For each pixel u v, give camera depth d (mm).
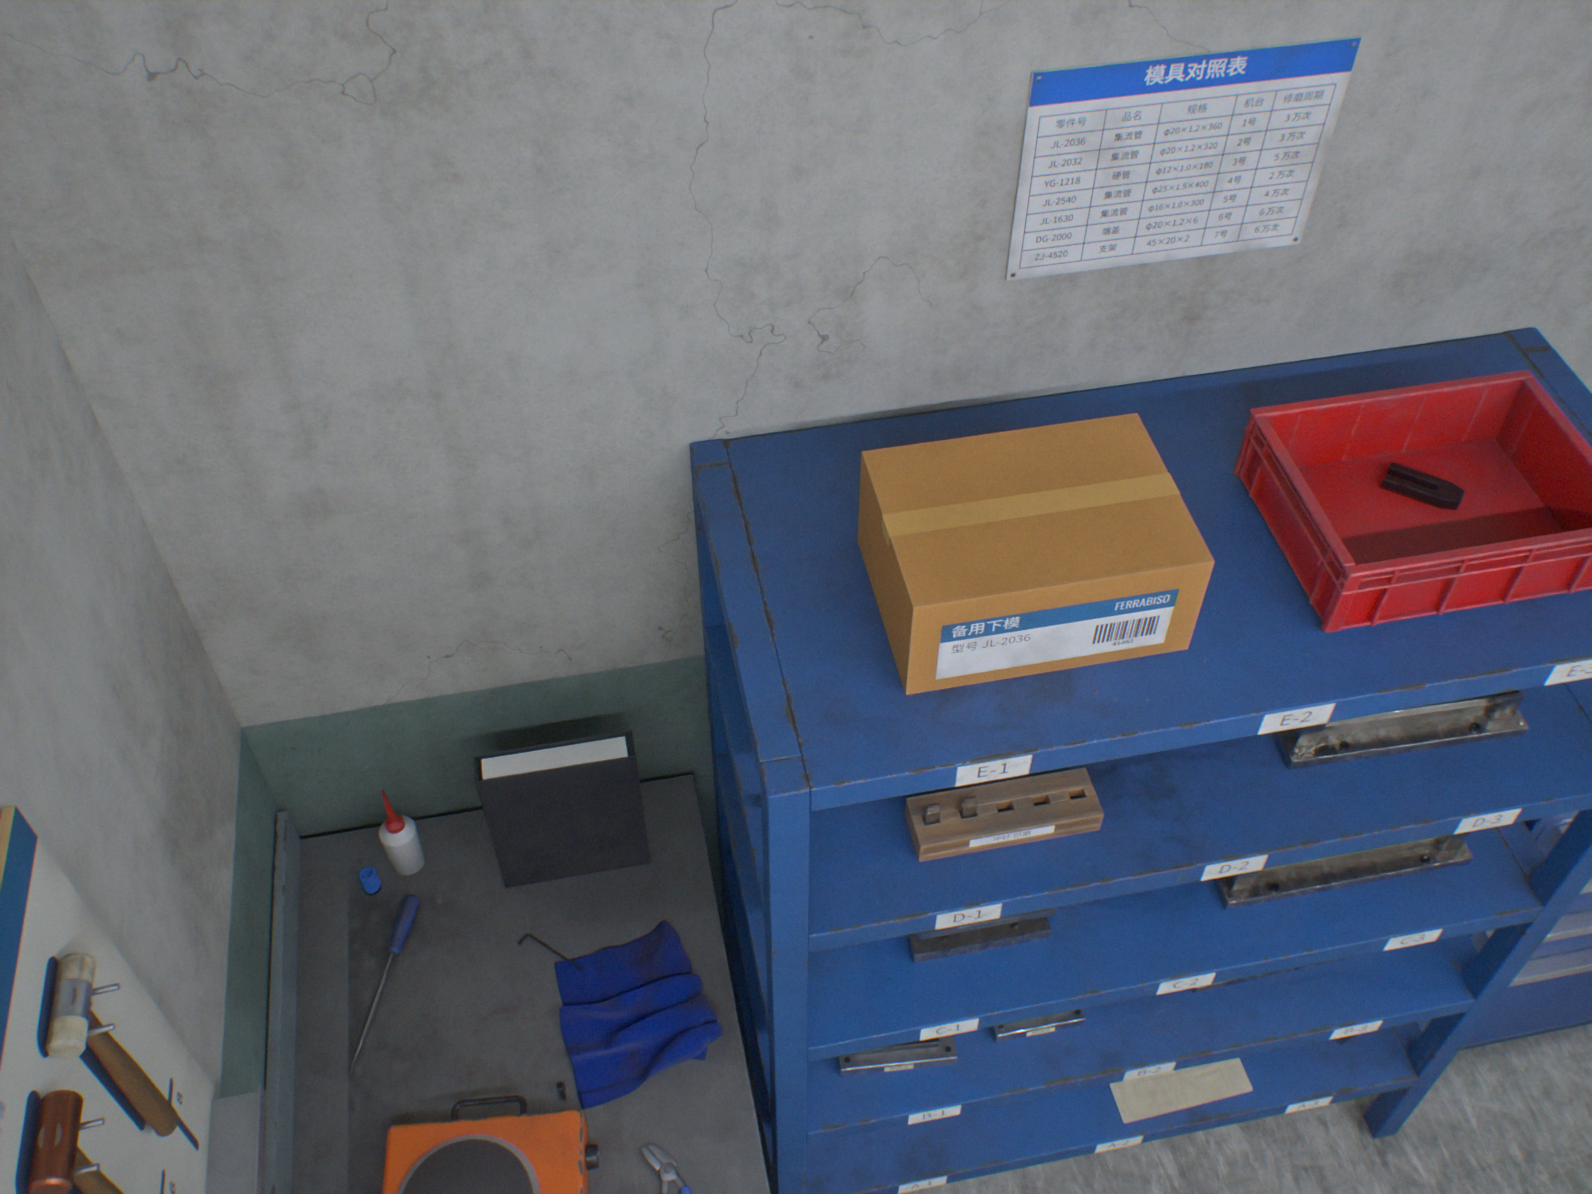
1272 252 2041
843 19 1663
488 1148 2088
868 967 2291
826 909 1976
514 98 1654
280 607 2164
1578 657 1822
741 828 2457
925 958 2290
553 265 1825
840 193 1831
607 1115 2219
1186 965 2293
